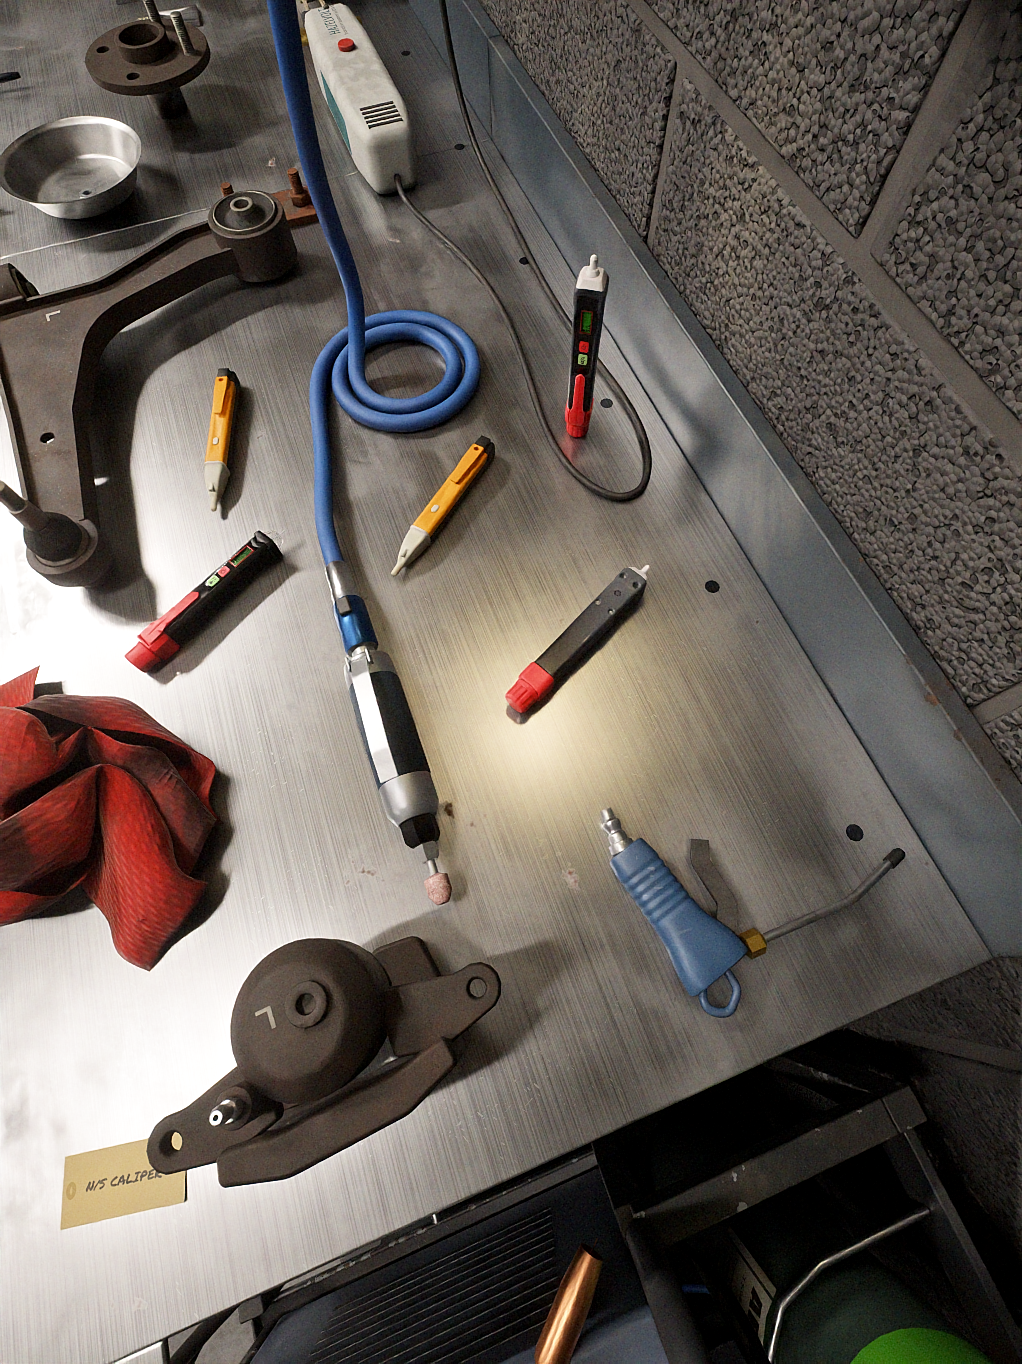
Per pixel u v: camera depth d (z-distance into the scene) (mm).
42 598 528
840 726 476
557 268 671
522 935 424
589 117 576
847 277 371
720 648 502
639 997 409
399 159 688
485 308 650
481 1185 374
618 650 503
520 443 583
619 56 504
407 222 703
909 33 294
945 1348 395
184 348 635
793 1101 969
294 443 587
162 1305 355
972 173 287
